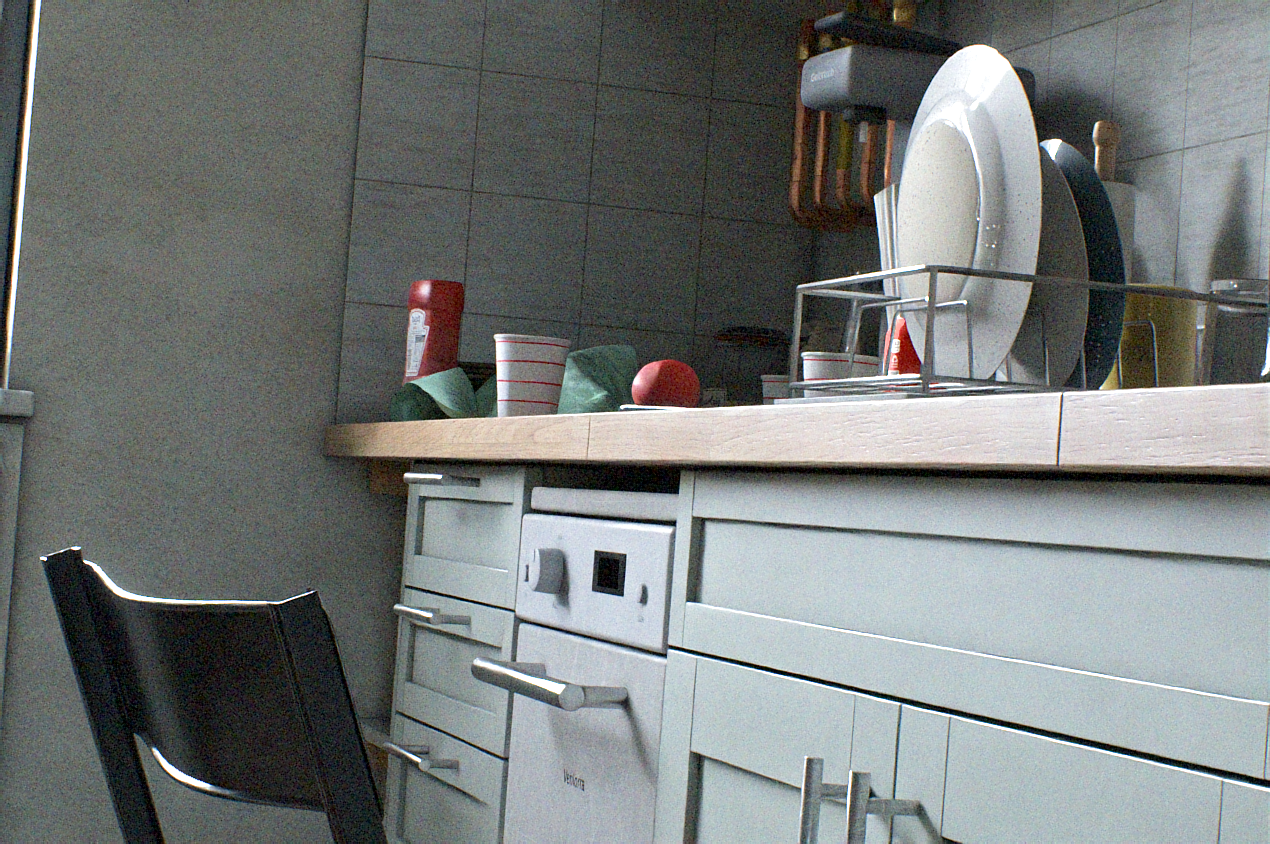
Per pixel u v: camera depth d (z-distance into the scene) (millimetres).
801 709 1725
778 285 3354
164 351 3141
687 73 3322
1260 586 1207
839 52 2640
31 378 3096
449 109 3234
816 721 1698
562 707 2065
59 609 1438
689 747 1933
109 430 3122
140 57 3135
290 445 3183
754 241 3346
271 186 3179
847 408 1583
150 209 3138
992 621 1477
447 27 3234
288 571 3181
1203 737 1229
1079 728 1350
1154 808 1268
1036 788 1391
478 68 3245
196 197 3153
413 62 3222
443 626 2698
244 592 3166
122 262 3128
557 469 2448
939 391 1973
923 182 1996
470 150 3241
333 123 3201
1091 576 1368
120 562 3124
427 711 2736
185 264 3149
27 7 3254
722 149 3334
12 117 3248
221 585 3158
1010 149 1887
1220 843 1206
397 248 3214
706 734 1900
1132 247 2403
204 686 1243
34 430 3097
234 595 3163
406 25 3220
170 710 1292
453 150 3235
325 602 3194
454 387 2808
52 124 3105
